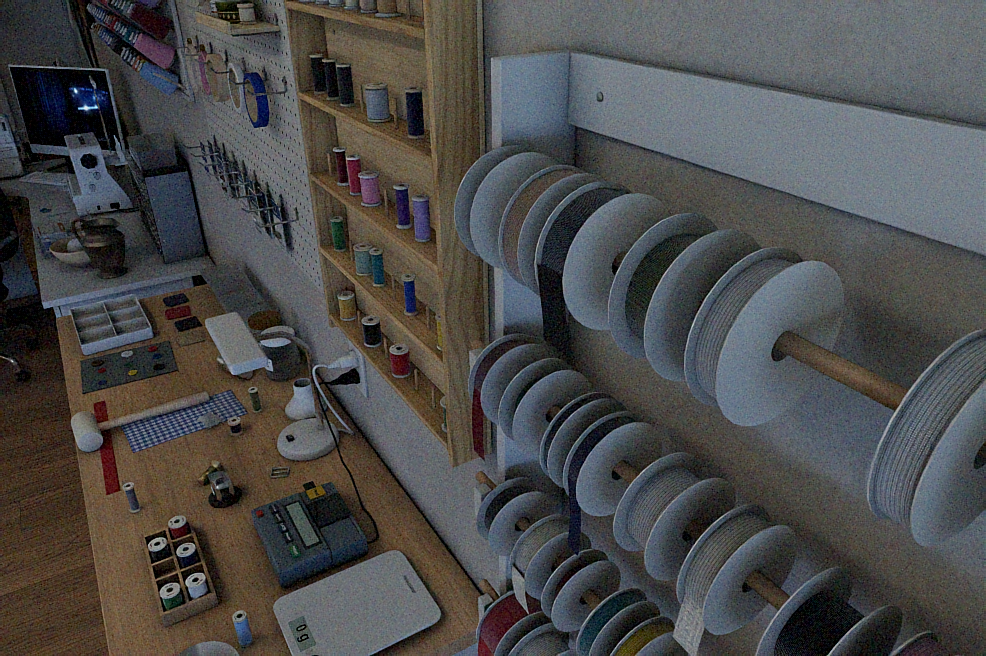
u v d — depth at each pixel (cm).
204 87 178.2
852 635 39.7
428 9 70.6
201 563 120.4
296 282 172.7
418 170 95.0
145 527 131.6
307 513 127.7
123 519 133.5
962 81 37.2
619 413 57.4
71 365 182.3
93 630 220.7
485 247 59.7
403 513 133.5
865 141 41.2
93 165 319.2
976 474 32.6
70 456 295.4
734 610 48.0
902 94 39.9
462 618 112.8
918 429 30.0
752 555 46.1
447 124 76.5
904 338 43.5
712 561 46.0
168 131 295.8
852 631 39.5
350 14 87.4
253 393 160.3
